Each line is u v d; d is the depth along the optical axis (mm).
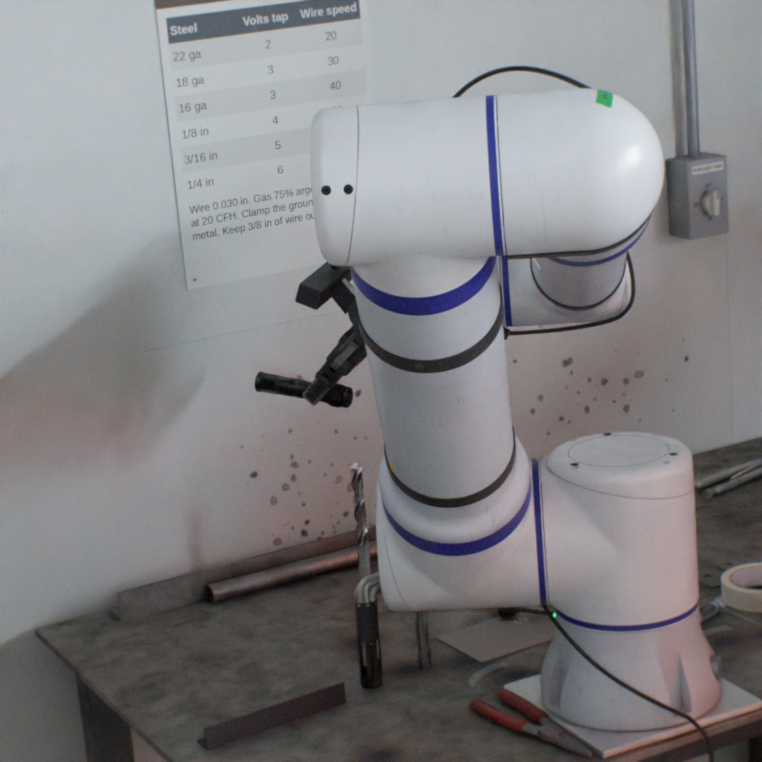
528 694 2202
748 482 2845
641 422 2963
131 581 2614
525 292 2155
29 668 2570
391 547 2077
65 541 2558
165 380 2579
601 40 2794
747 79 2930
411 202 1582
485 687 2250
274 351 2646
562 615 2128
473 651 2344
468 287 1684
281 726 2196
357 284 1713
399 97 2660
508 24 2717
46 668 2581
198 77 2514
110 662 2412
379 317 1720
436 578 2074
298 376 2671
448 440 1863
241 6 2522
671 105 2874
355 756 2109
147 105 2492
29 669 2570
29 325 2476
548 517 2066
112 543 2590
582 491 2055
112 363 2539
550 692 2151
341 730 2174
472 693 2238
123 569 2605
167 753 2155
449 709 2202
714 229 2888
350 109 1622
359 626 2252
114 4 2445
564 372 2878
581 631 2105
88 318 2512
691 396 2999
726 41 2898
